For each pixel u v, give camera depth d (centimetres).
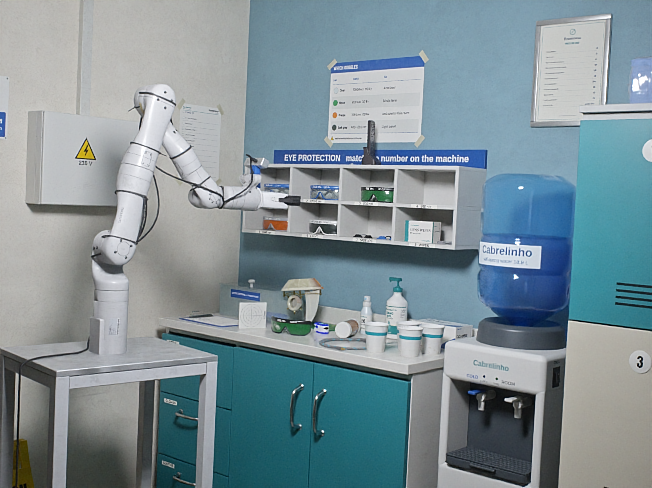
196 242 346.4
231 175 358.2
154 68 325.3
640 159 209.8
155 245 331.1
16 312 289.3
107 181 301.4
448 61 298.7
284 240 348.1
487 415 259.3
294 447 282.2
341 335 294.9
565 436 222.5
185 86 337.0
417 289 307.4
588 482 218.6
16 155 285.6
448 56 298.7
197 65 340.8
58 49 294.6
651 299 208.3
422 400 259.7
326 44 333.5
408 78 309.2
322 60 334.9
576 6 269.1
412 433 256.8
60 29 294.7
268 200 268.4
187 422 315.6
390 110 314.3
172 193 335.6
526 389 237.8
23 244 289.6
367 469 263.2
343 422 269.1
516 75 282.3
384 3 315.9
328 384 272.9
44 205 294.5
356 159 322.6
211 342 309.3
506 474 240.6
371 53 319.8
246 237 361.8
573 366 221.0
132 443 329.0
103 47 308.0
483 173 288.0
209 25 344.1
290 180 322.8
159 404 337.6
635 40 257.4
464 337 283.5
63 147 287.6
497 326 248.8
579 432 220.1
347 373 268.0
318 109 336.3
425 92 304.8
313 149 338.0
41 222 294.1
